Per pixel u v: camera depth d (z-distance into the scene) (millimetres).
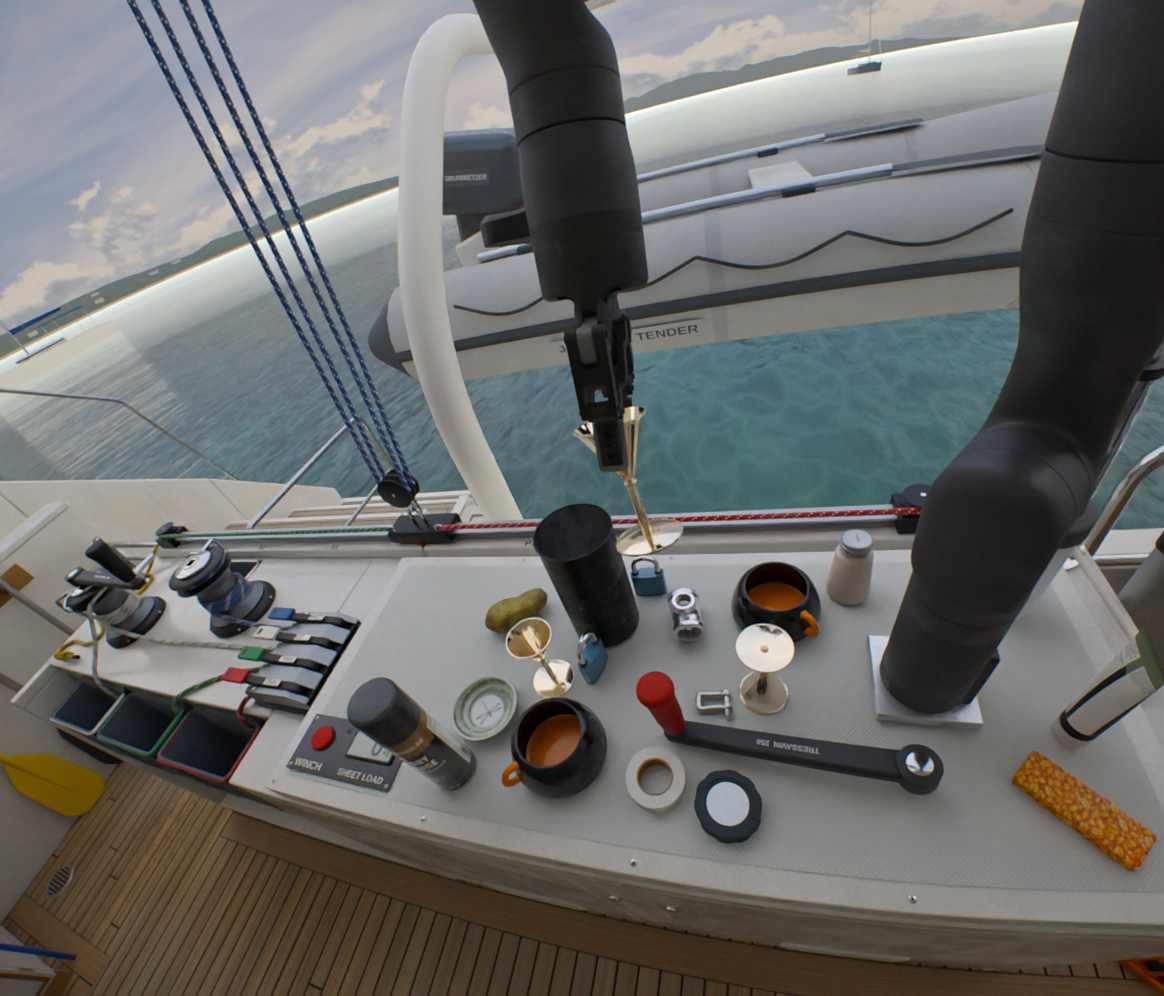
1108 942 385
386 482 879
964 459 324
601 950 1021
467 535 957
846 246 1203
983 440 331
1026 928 371
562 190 266
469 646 734
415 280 911
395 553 1005
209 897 1281
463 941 1091
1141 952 425
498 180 1772
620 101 263
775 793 483
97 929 1248
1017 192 1062
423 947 1096
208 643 943
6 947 1045
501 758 586
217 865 1354
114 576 912
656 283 1369
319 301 698
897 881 399
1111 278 202
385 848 885
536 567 829
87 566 1710
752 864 441
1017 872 375
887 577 642
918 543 380
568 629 713
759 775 501
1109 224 189
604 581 579
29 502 2088
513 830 519
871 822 440
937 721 479
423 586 863
